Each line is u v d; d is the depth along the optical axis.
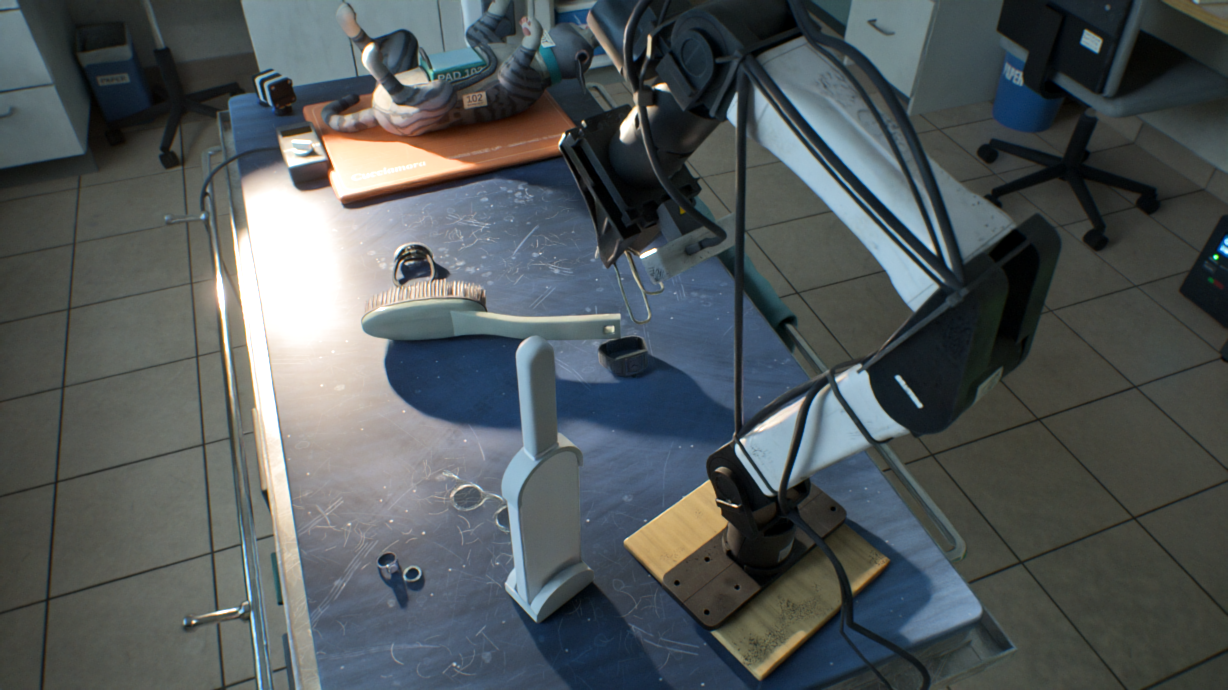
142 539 1.765
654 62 0.642
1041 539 1.811
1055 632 1.659
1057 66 2.289
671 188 0.630
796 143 0.557
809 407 0.649
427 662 0.789
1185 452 1.989
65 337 2.185
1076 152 2.600
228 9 3.047
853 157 0.529
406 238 1.243
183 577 1.706
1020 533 1.821
